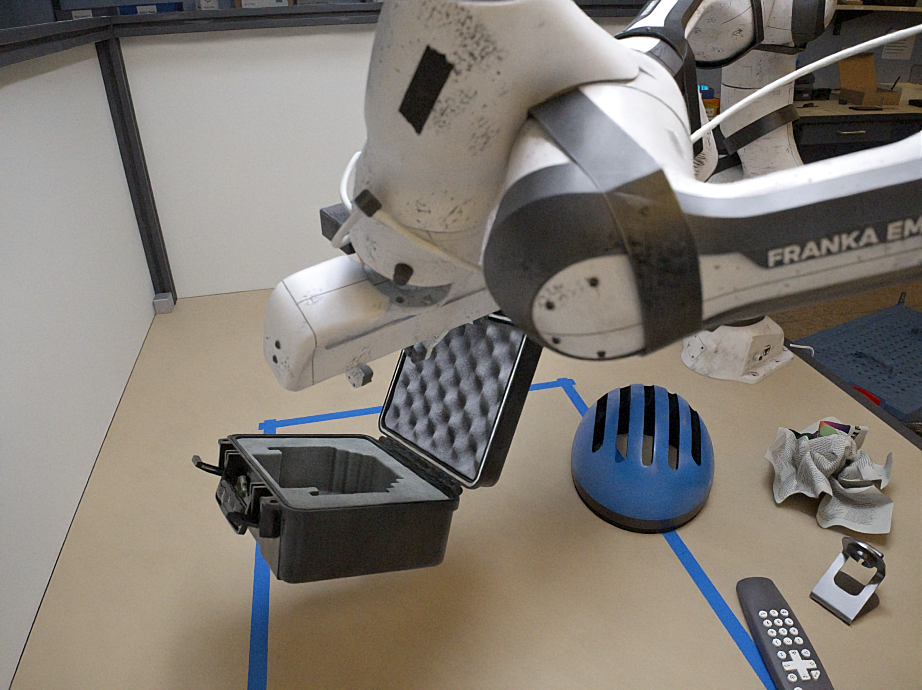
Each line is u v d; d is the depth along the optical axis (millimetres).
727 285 271
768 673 695
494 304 527
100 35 1184
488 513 927
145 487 985
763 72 961
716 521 901
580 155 277
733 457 1022
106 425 1112
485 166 340
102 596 803
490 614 776
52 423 901
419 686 695
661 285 263
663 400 930
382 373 1267
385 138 333
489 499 952
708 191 264
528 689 689
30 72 949
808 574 813
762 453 1028
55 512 872
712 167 666
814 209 248
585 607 782
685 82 588
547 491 965
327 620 772
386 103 320
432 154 327
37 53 885
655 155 282
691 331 288
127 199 1395
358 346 455
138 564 850
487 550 866
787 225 251
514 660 721
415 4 285
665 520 867
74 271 1050
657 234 255
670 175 271
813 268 265
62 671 709
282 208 1548
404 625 764
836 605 754
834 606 755
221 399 1196
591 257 260
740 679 690
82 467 985
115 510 940
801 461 924
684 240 255
